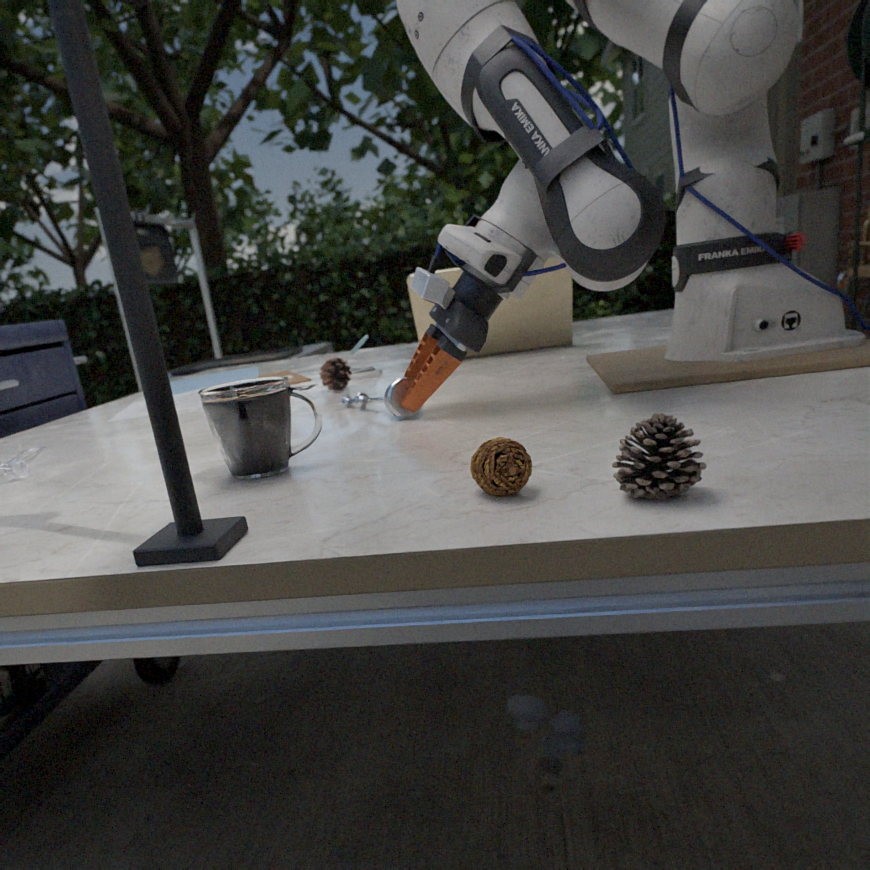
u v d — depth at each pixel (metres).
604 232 0.688
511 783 1.329
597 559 0.430
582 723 1.471
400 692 1.678
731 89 0.778
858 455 0.505
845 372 0.787
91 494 0.730
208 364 3.463
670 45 0.802
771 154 0.859
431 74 0.811
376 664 1.819
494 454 0.513
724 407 0.706
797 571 0.424
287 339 6.146
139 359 0.465
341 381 1.222
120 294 0.454
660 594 0.451
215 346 3.926
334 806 1.337
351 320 5.991
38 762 1.613
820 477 0.472
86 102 0.417
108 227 0.439
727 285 0.877
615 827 1.193
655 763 1.327
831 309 0.880
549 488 0.532
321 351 3.634
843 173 3.334
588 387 0.921
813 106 3.580
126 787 1.480
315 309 6.028
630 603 0.456
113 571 0.491
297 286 5.986
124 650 0.517
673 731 1.407
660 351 1.061
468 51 0.757
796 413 0.643
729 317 0.879
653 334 1.386
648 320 1.671
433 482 0.592
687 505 0.457
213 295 6.110
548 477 0.559
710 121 0.885
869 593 0.428
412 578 0.452
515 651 1.784
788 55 0.754
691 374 0.840
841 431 0.569
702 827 1.167
